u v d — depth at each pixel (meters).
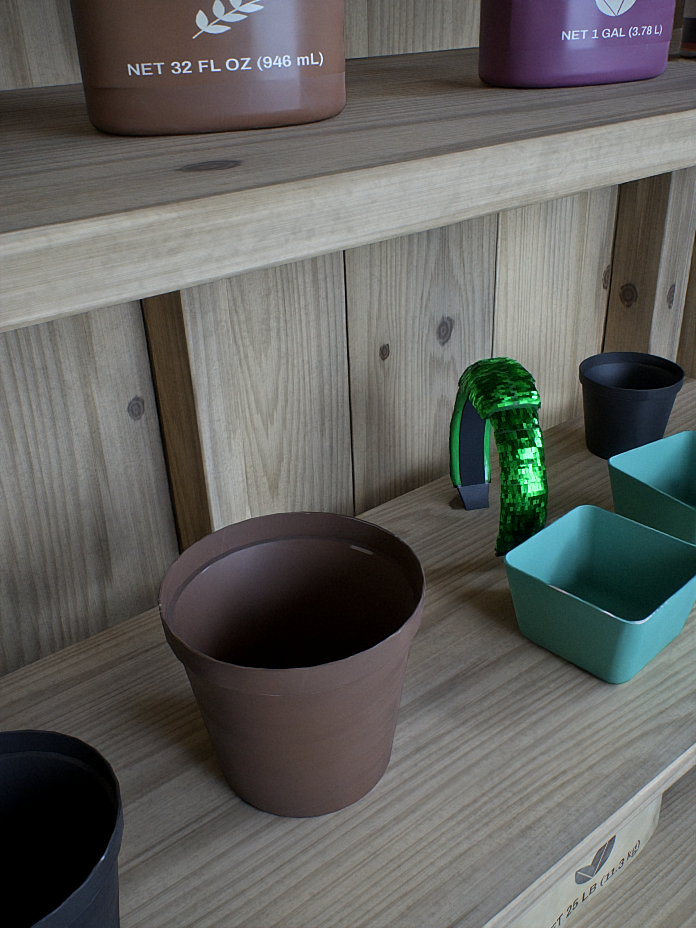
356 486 0.901
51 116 0.366
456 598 0.687
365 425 0.878
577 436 0.926
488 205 0.262
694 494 0.788
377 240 0.241
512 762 0.540
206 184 0.219
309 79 0.303
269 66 0.294
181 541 0.779
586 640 0.586
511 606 0.676
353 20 0.705
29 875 0.461
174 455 0.728
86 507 0.710
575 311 1.030
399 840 0.493
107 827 0.422
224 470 0.701
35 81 0.573
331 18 0.301
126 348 0.682
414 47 0.752
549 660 0.620
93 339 0.662
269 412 0.794
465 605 0.679
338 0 0.303
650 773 0.529
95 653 0.645
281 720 0.454
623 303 1.047
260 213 0.214
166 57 0.284
